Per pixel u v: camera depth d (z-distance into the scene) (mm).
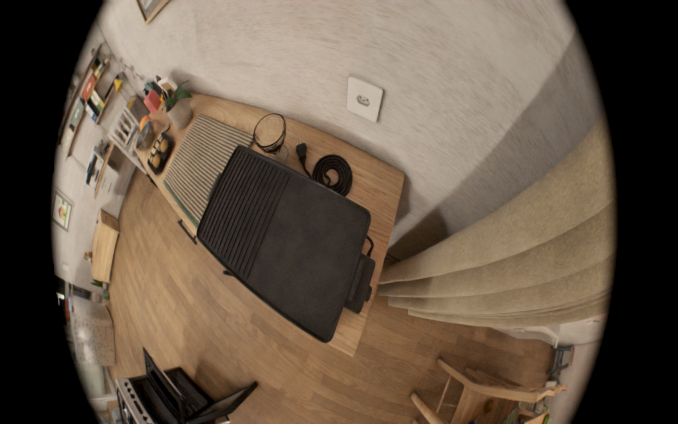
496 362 937
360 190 497
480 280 263
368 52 291
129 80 874
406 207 657
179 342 988
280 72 423
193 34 347
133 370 730
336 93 413
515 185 280
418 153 430
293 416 917
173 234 1260
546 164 172
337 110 459
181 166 516
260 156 417
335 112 468
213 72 502
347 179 500
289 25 296
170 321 1029
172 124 611
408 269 556
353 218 375
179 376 835
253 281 336
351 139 526
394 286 822
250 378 982
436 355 1032
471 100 240
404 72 287
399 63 278
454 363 997
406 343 1073
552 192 84
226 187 395
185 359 952
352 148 536
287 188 393
